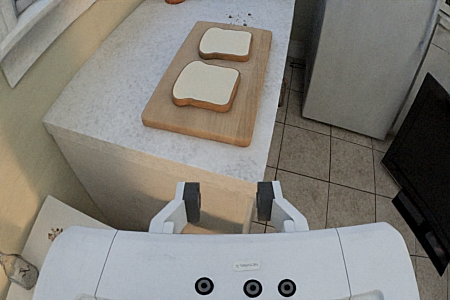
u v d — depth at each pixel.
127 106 0.493
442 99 0.870
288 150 1.527
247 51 0.535
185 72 0.496
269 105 0.491
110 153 0.473
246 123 0.441
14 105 0.391
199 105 0.457
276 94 0.508
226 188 0.434
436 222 1.085
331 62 1.282
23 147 0.438
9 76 0.350
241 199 0.448
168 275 0.110
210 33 0.577
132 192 0.569
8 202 0.405
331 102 1.464
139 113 0.481
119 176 0.532
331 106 1.485
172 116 0.451
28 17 0.342
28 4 0.379
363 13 1.021
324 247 0.118
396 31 1.004
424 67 1.100
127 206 0.647
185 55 0.550
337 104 1.459
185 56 0.548
